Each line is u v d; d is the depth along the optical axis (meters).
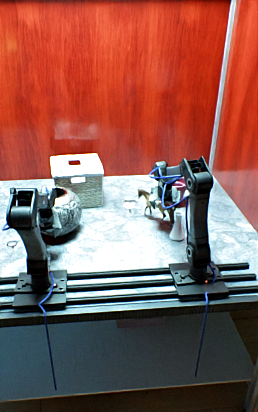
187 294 1.340
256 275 1.439
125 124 2.130
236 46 1.860
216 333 1.990
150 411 1.862
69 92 2.009
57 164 2.026
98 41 1.890
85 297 1.338
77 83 1.988
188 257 1.380
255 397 1.750
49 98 2.016
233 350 1.894
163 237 1.707
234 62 1.894
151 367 1.809
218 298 1.363
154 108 2.096
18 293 1.348
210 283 1.391
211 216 1.869
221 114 2.108
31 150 2.161
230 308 1.359
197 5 1.845
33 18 1.811
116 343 1.936
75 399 1.920
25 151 2.161
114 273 1.455
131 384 1.730
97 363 1.830
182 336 1.974
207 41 1.937
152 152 2.235
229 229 1.763
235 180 1.957
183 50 1.949
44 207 1.302
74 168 2.067
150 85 2.028
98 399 1.919
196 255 1.342
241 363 1.826
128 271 1.464
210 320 2.071
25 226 1.103
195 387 1.976
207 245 1.355
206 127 2.183
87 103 2.048
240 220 1.834
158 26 1.879
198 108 2.119
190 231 1.355
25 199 1.136
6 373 1.784
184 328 2.021
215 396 1.931
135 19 1.853
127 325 2.019
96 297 1.342
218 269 1.447
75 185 1.866
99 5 1.807
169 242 1.672
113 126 2.130
